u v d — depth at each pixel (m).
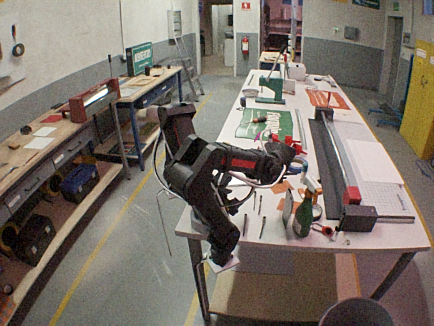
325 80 2.684
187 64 5.993
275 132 1.532
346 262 1.496
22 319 1.119
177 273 1.685
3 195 1.073
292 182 1.111
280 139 1.455
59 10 1.902
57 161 1.549
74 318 1.258
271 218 0.927
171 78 3.260
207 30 8.792
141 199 2.384
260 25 5.744
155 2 3.875
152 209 2.267
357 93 5.435
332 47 5.497
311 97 2.124
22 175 1.233
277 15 9.479
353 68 5.628
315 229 0.858
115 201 2.348
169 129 0.819
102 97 1.982
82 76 2.541
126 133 3.220
